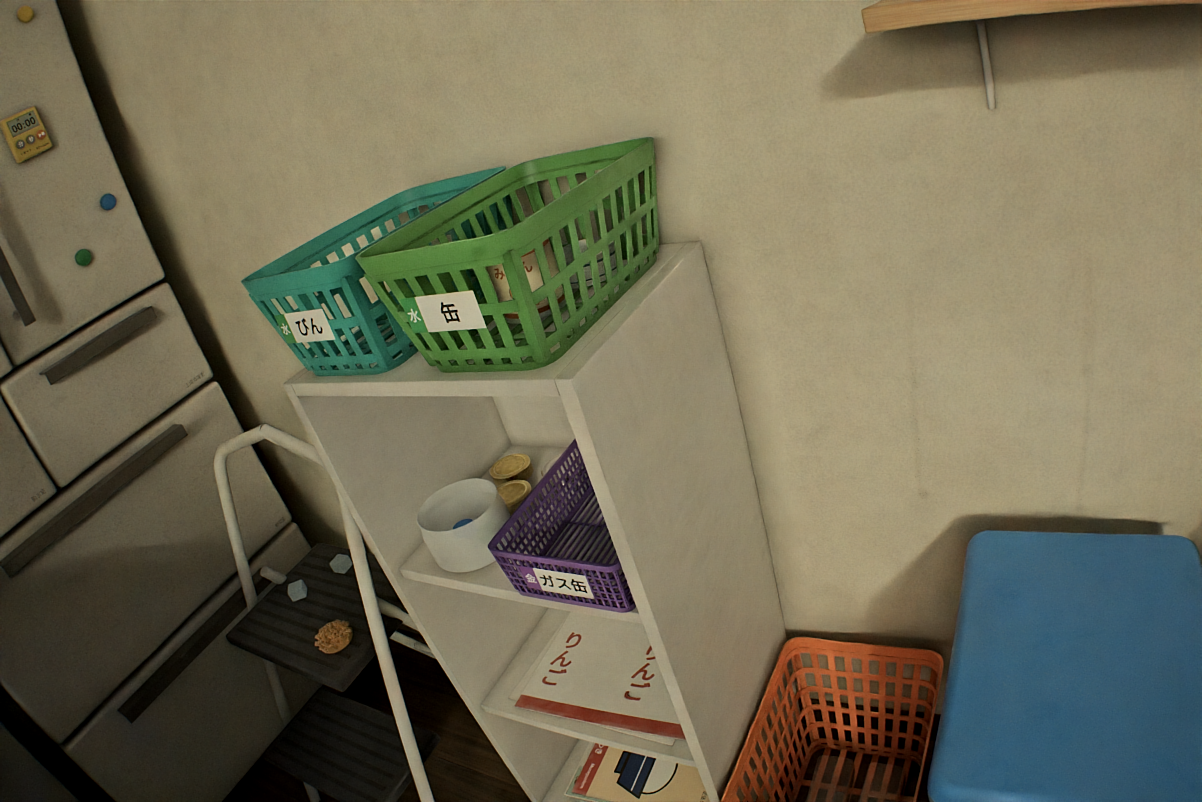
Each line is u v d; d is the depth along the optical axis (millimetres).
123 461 1156
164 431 1231
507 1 763
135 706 1107
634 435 689
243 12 924
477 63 823
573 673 1071
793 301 820
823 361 844
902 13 441
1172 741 478
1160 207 582
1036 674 591
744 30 678
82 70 1163
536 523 870
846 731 1174
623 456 671
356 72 902
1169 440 691
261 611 1150
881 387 828
